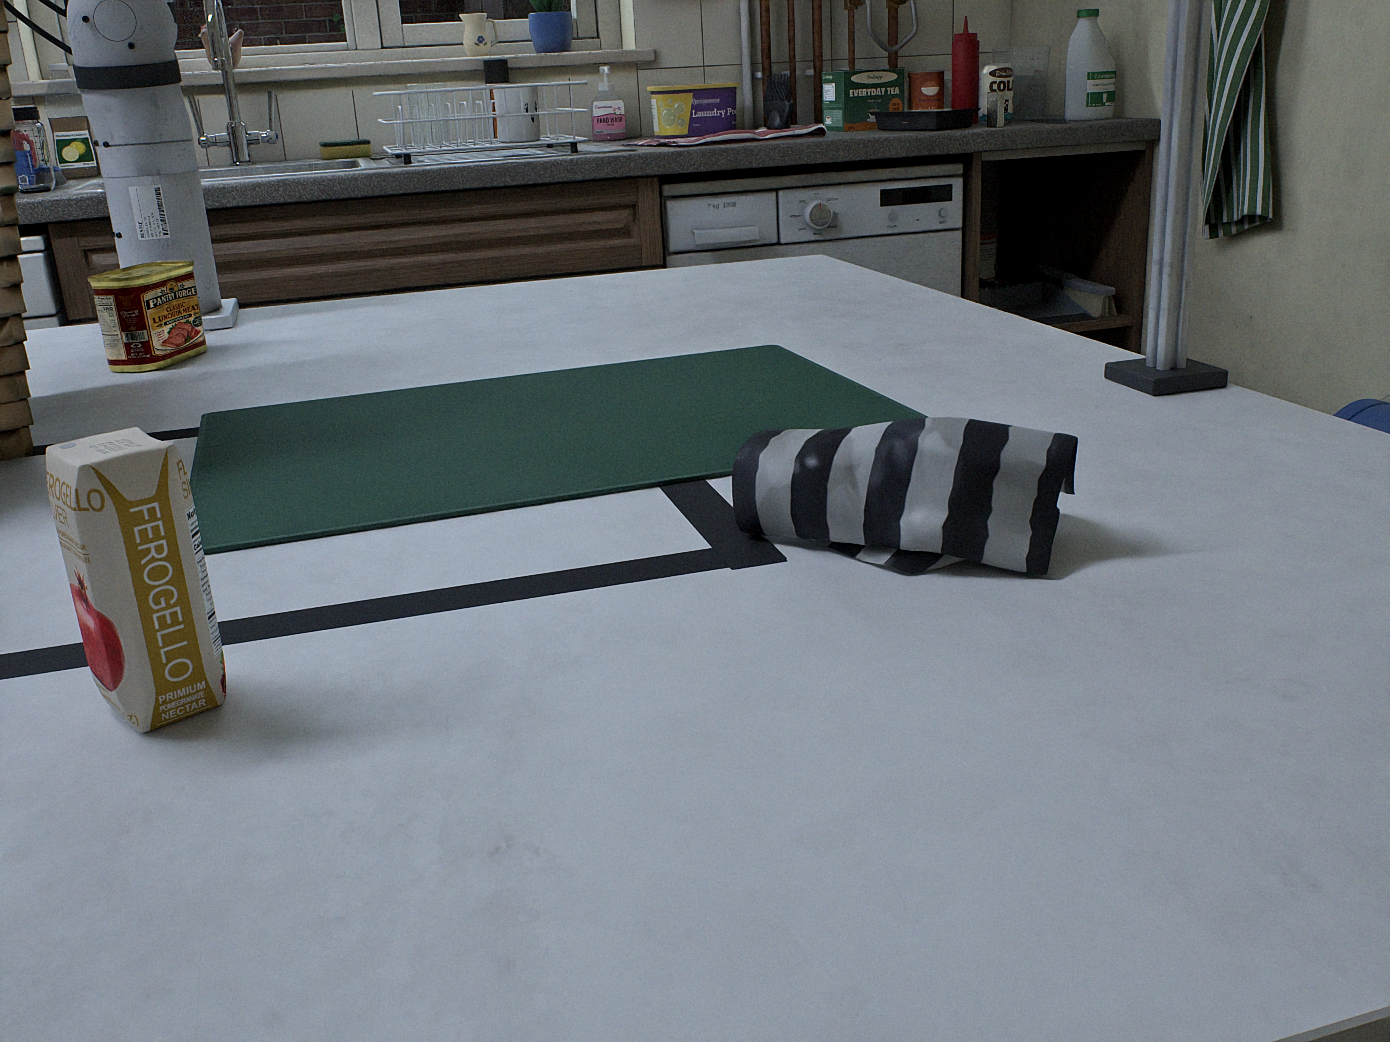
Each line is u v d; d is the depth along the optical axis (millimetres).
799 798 401
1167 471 693
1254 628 500
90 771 439
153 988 329
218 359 1129
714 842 380
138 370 1089
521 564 608
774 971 324
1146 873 354
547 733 449
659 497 694
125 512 436
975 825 381
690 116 2588
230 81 2390
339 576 605
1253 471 686
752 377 941
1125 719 437
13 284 825
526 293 1393
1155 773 403
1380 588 530
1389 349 1970
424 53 2677
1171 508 637
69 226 1967
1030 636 504
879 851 371
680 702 466
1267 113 2152
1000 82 2436
